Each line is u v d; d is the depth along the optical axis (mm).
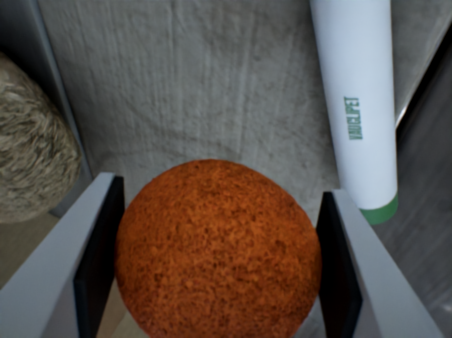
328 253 100
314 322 300
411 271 210
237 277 84
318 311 285
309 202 206
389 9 115
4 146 192
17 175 202
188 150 218
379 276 84
